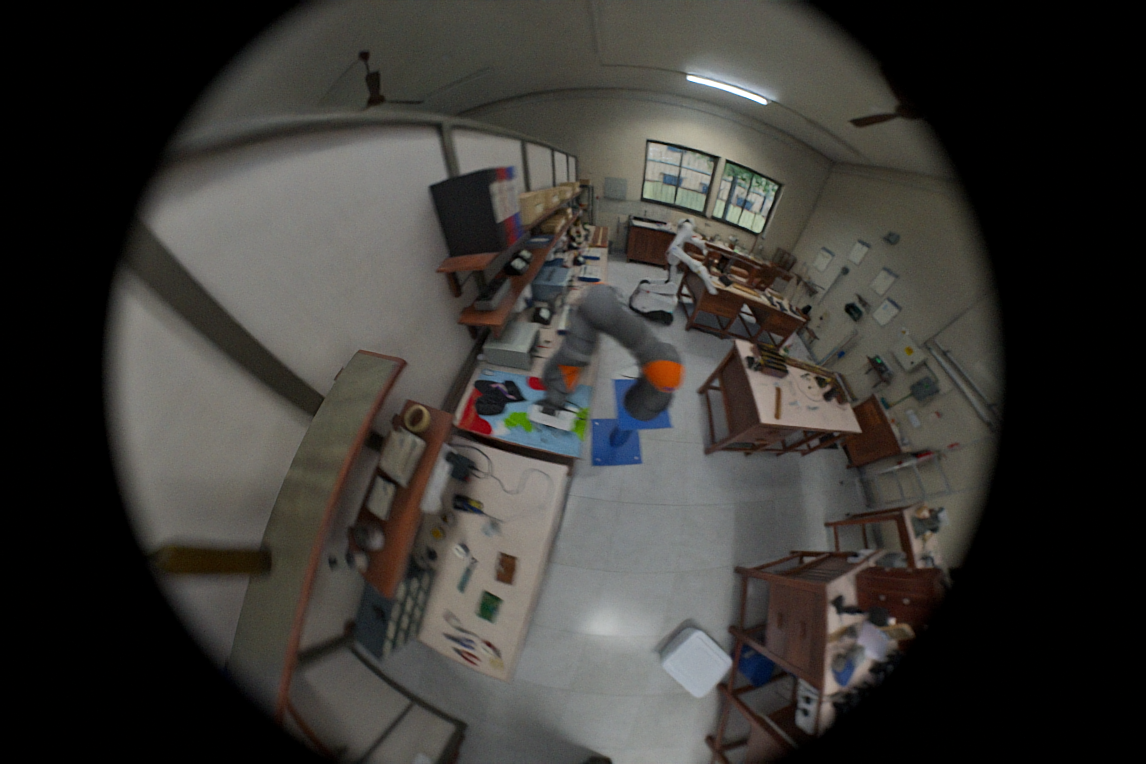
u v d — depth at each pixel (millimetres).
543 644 697
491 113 1933
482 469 926
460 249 726
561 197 1639
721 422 1725
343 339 409
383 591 270
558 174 1975
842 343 1374
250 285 124
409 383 729
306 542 139
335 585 236
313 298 288
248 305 130
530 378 1152
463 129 498
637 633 697
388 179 355
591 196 3273
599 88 1395
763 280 1766
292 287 223
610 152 2409
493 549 688
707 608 702
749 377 1118
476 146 629
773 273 2693
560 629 784
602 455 1666
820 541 640
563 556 1183
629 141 2134
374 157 269
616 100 1528
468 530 737
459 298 966
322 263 283
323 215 231
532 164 1257
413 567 522
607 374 2175
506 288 1050
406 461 510
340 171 208
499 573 611
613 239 3971
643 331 687
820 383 953
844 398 772
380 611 278
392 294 563
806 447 1308
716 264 2152
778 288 1942
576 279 1775
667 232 2985
